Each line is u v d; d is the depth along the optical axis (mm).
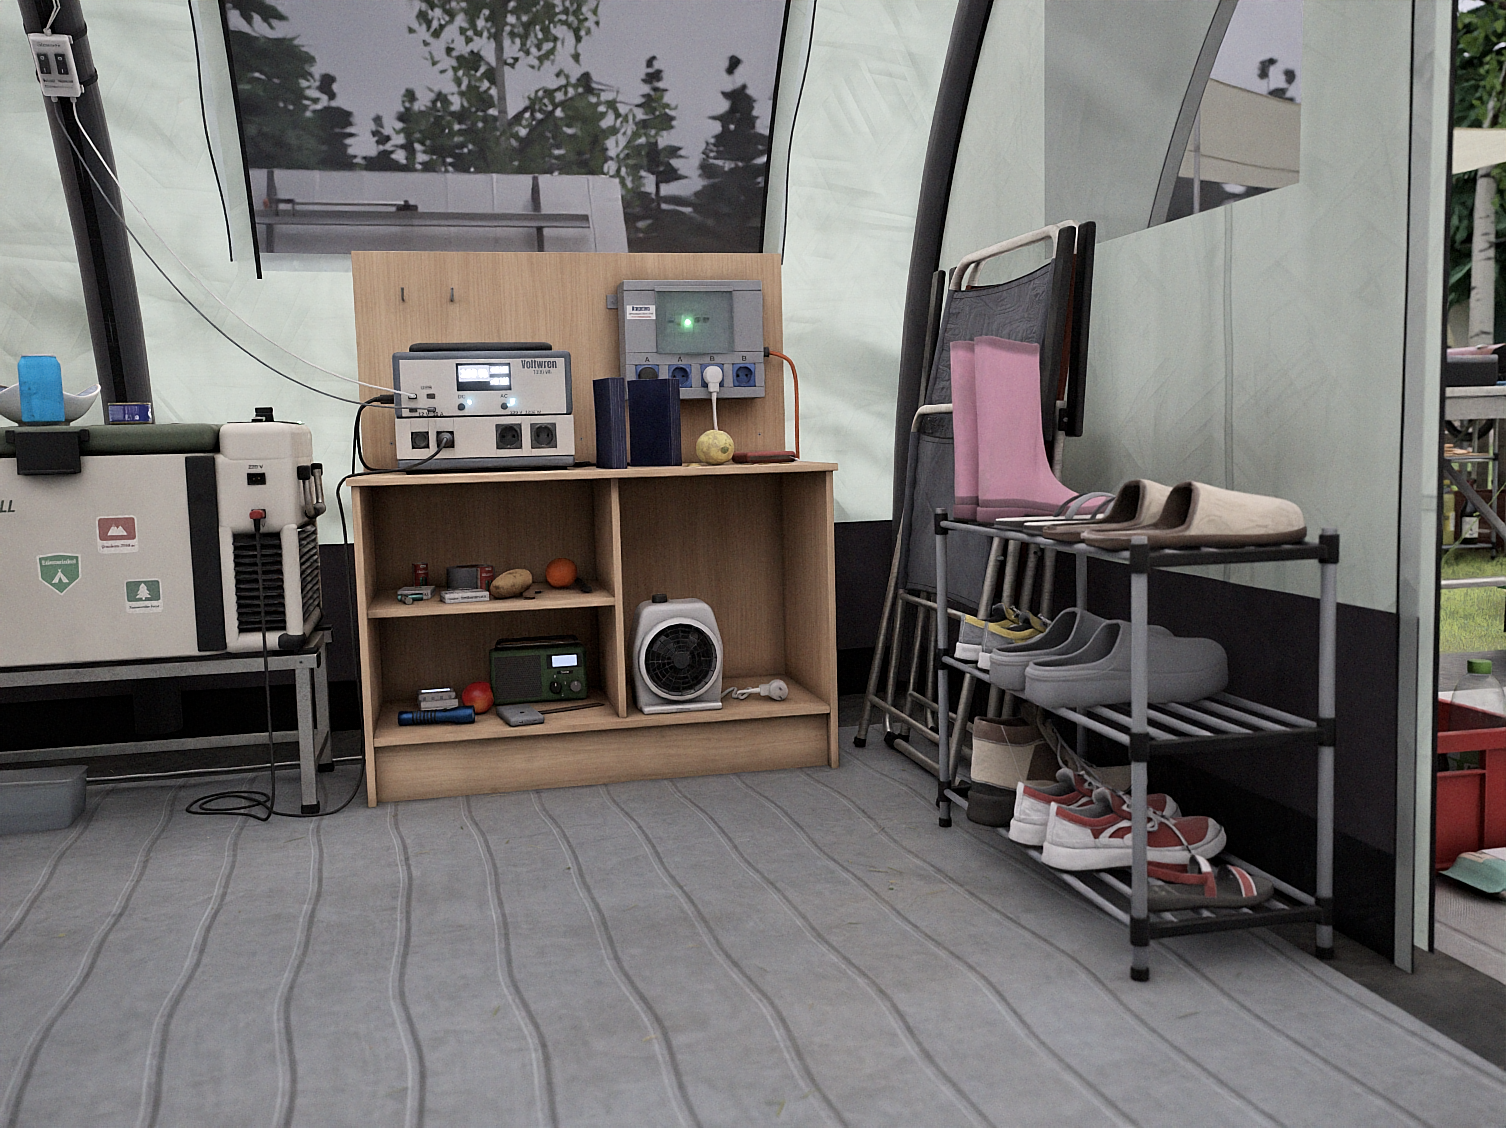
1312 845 1876
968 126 2950
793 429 3347
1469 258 23270
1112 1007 1601
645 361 2873
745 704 2775
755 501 3062
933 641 2976
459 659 2946
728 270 3001
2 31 2577
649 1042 1539
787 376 3294
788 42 2844
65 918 2001
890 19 2884
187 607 2415
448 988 1704
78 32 2529
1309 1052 1479
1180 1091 1399
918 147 3101
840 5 2835
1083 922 1873
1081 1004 1611
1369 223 1698
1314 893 1874
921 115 3054
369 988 1712
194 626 2420
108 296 2800
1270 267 1903
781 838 2288
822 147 3044
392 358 2593
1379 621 1713
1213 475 2073
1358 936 1784
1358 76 1707
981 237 2908
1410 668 1656
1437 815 2015
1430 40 1579
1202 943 1790
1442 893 1957
